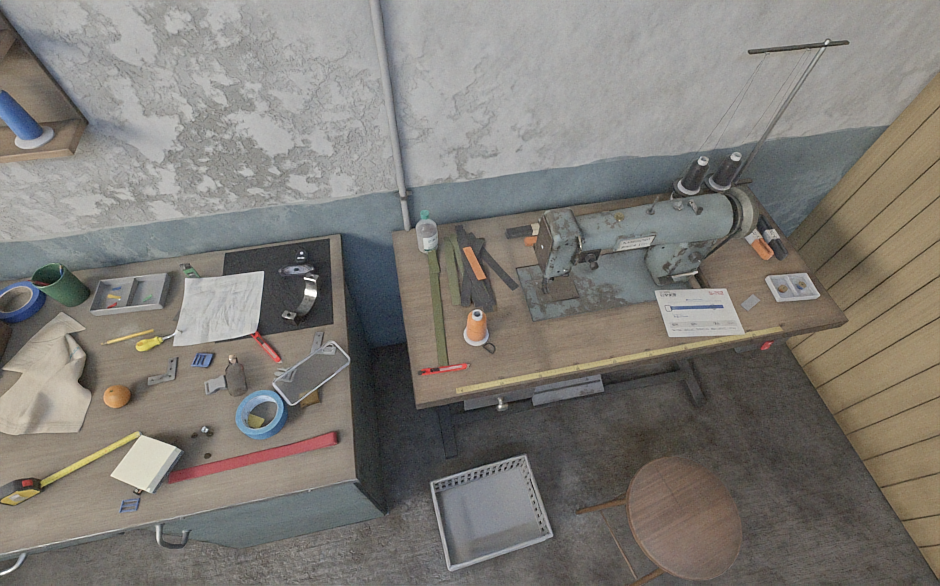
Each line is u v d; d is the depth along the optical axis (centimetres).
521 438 182.5
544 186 141.1
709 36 110.3
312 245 135.1
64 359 111.6
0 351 113.1
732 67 119.2
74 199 110.8
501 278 132.7
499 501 169.0
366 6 89.2
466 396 114.0
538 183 139.5
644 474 128.6
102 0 79.7
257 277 128.2
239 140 107.0
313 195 125.1
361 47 95.4
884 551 163.7
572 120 122.5
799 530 166.7
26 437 103.0
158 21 84.1
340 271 130.3
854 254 170.6
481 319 113.8
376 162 120.4
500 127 119.5
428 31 95.6
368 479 135.5
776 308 129.5
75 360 110.4
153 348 115.8
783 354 206.1
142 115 97.6
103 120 96.7
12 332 117.3
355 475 100.4
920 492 160.6
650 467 129.7
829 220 178.4
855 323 174.5
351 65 98.1
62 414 105.8
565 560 159.7
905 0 113.4
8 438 102.8
